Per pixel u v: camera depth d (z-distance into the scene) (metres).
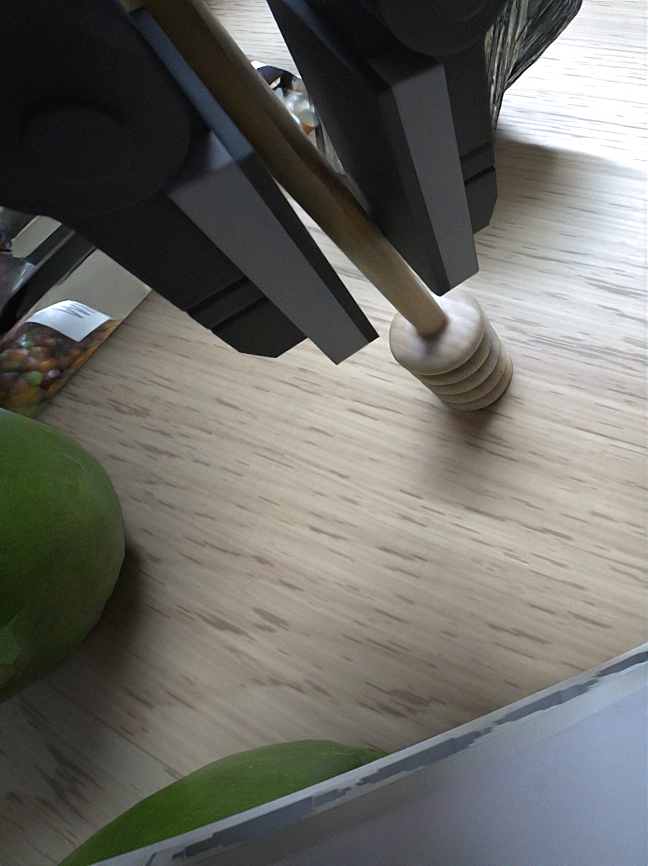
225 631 0.100
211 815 0.051
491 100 0.145
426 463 0.113
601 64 0.174
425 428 0.117
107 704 0.095
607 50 0.177
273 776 0.057
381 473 0.113
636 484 0.107
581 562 0.101
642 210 0.141
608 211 0.142
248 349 0.055
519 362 0.123
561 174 0.151
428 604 0.100
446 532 0.106
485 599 0.099
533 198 0.147
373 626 0.099
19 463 0.081
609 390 0.118
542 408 0.117
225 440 0.120
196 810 0.052
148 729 0.092
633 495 0.106
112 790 0.087
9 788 0.088
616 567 0.100
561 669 0.093
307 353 0.130
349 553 0.106
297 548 0.107
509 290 0.133
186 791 0.056
